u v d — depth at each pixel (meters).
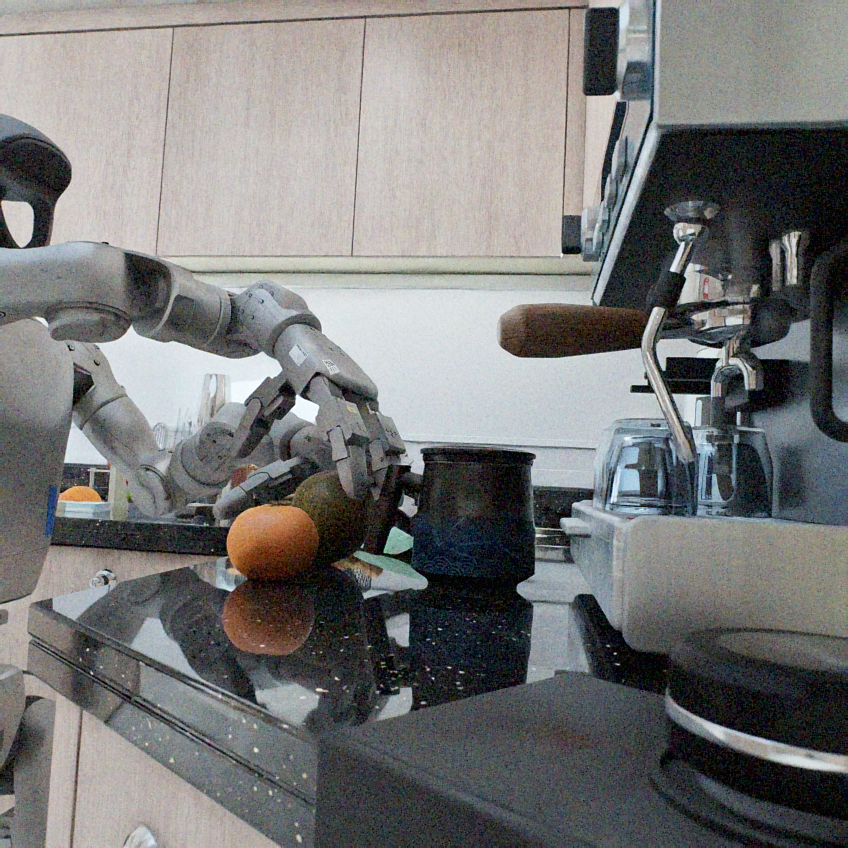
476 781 0.176
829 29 0.300
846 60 0.299
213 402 1.527
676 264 0.385
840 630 0.283
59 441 0.768
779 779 0.151
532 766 0.187
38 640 0.393
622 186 0.413
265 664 0.294
